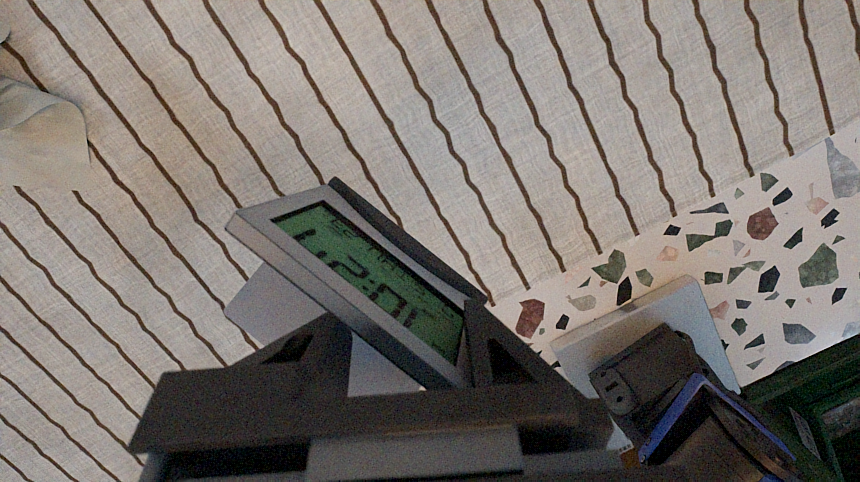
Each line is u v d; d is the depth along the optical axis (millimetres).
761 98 397
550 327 463
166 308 433
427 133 392
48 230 403
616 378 421
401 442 84
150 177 392
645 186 418
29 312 426
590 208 422
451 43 369
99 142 380
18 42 353
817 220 439
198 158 388
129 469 493
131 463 491
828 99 400
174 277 423
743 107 398
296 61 368
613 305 458
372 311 126
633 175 414
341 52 367
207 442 84
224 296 432
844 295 469
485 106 387
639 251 440
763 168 418
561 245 433
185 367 455
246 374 94
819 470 1050
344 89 377
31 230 402
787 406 1369
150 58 357
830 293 467
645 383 410
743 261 450
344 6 356
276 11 355
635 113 395
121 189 394
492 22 365
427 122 389
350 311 122
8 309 425
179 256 417
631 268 446
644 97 391
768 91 395
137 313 433
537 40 372
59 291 421
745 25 376
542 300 452
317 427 85
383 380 185
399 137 392
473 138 395
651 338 443
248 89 373
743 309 468
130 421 473
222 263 421
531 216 422
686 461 315
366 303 128
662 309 442
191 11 352
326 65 370
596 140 401
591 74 383
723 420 319
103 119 375
